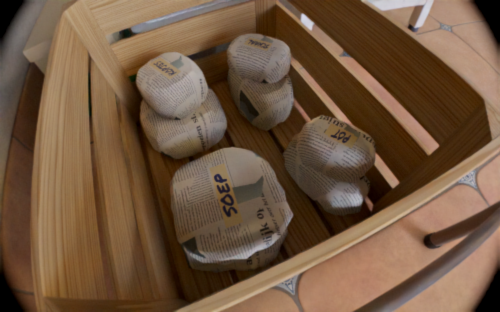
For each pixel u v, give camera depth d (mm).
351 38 323
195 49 526
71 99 277
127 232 296
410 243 404
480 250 381
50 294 135
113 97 462
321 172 367
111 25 410
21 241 382
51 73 245
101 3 373
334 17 337
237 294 126
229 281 388
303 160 373
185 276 395
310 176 393
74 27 357
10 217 376
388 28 259
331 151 323
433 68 227
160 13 432
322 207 429
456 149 217
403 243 406
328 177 376
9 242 350
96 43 408
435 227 414
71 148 239
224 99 599
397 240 409
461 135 214
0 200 370
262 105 460
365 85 340
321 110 483
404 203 146
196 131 450
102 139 333
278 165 493
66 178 210
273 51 420
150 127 449
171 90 380
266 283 128
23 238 390
